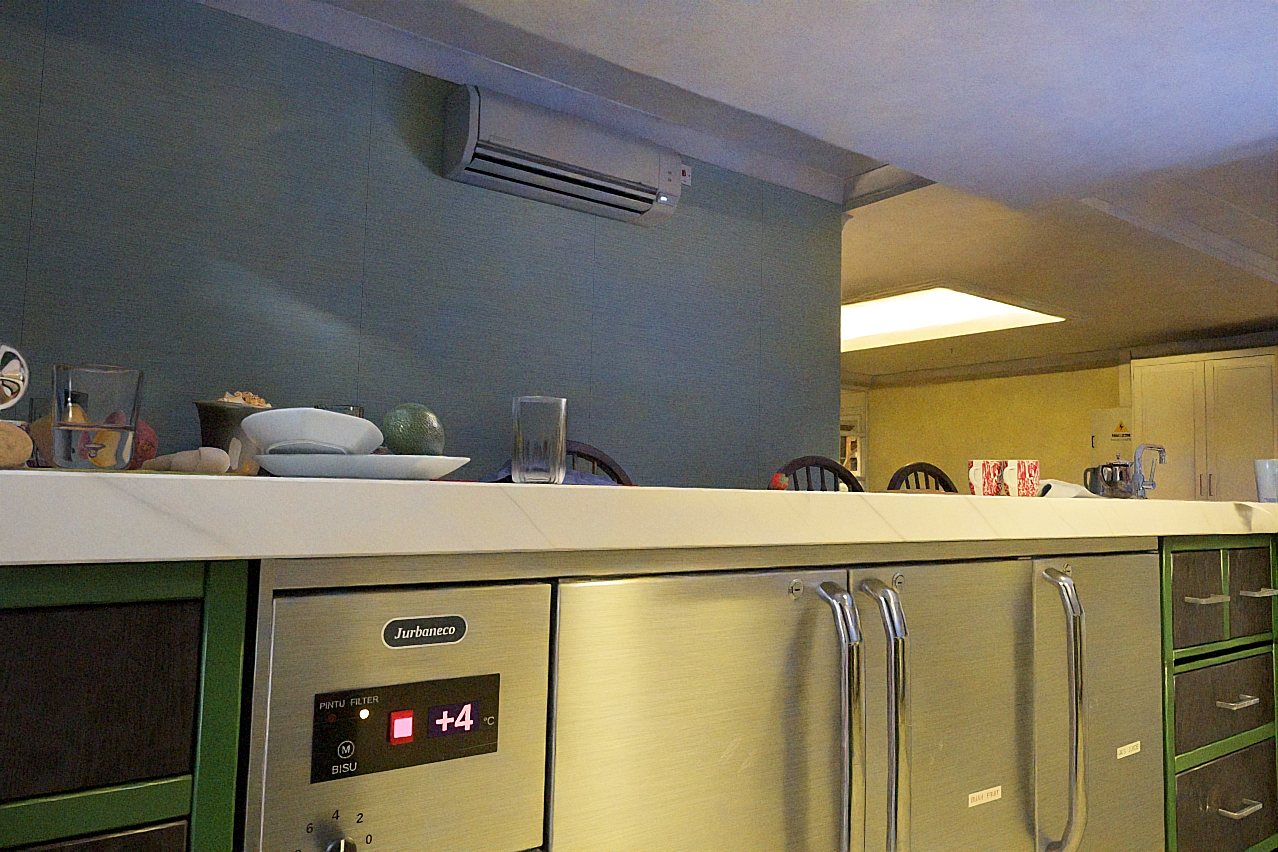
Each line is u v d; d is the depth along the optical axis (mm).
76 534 664
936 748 1317
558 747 935
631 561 1009
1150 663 1729
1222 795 1894
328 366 2824
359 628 818
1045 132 2872
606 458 2417
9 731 658
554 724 935
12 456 684
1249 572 2035
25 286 2358
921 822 1288
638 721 998
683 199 3738
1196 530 1810
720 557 1089
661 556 1035
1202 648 1871
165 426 2540
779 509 1103
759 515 1083
